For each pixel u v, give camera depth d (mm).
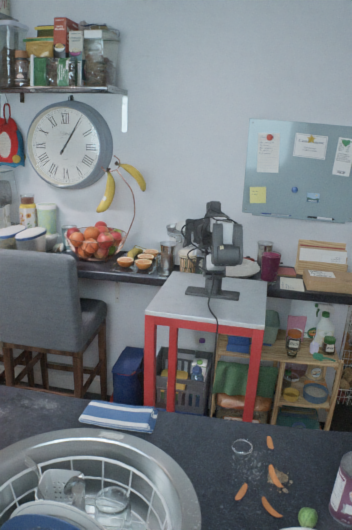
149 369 1479
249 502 727
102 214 2146
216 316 1395
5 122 2004
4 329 1856
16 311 1801
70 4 1842
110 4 1822
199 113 1928
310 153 1907
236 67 1842
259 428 924
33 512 636
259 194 1999
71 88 1704
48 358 2474
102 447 865
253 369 1404
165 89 1914
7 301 1784
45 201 2166
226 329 1379
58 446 850
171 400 1968
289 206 1997
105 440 861
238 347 1923
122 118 1978
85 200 2135
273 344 2027
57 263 1671
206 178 2018
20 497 791
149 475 830
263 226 2053
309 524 660
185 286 1638
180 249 1984
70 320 1781
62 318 1782
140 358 2223
